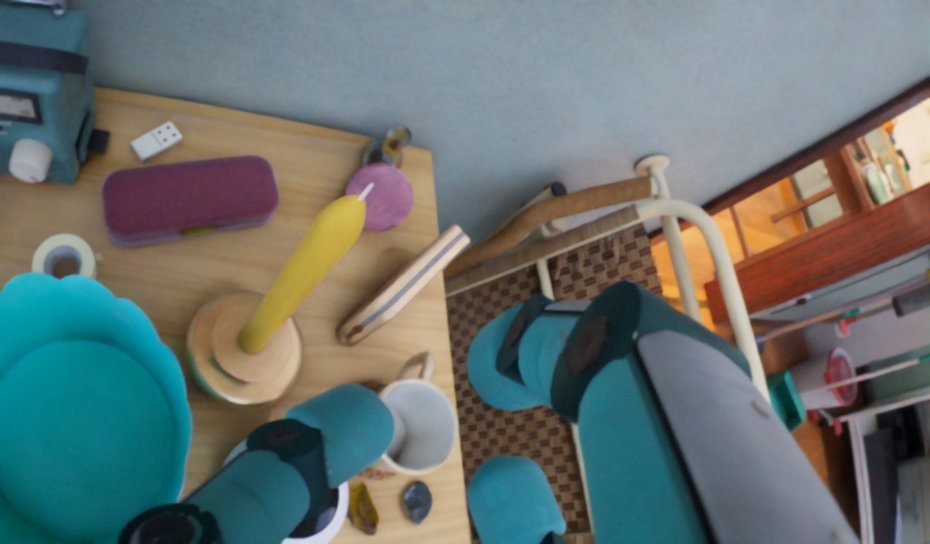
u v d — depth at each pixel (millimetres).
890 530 1806
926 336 1870
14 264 333
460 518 470
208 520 73
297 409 110
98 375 345
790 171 735
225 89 474
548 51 482
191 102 474
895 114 578
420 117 565
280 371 402
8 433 288
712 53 492
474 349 110
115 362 357
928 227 1235
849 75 521
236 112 499
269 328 313
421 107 549
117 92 432
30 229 349
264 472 89
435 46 463
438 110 557
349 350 476
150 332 292
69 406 323
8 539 223
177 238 416
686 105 581
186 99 476
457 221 832
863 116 604
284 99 505
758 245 2496
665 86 545
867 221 1432
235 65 446
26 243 344
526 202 770
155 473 343
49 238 342
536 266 746
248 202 432
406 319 521
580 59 496
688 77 530
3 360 289
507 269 751
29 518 275
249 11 388
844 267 1498
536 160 678
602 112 586
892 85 535
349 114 544
